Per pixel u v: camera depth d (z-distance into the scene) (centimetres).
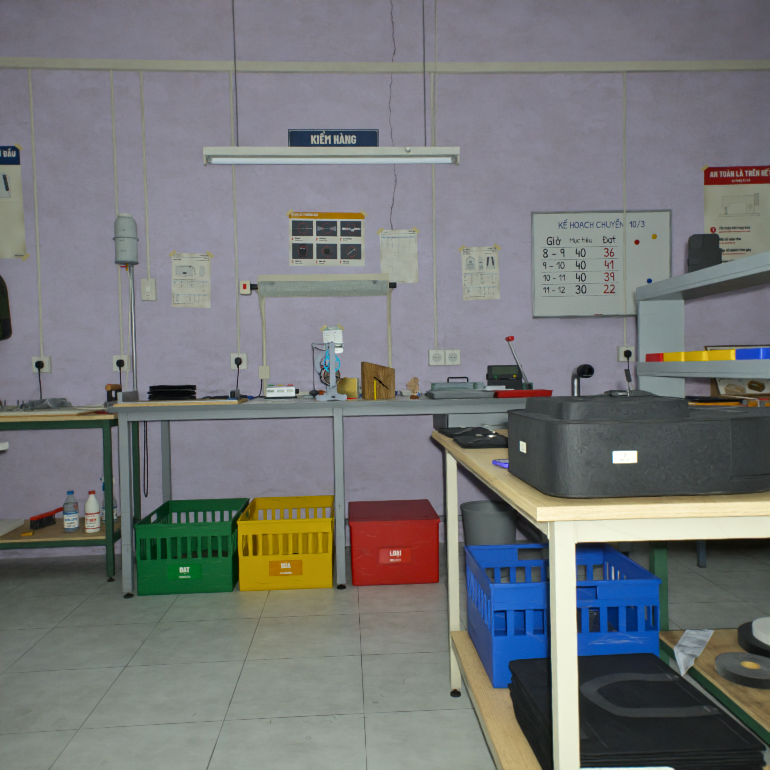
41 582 332.9
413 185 383.8
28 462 376.8
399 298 385.1
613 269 390.2
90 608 294.2
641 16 388.0
